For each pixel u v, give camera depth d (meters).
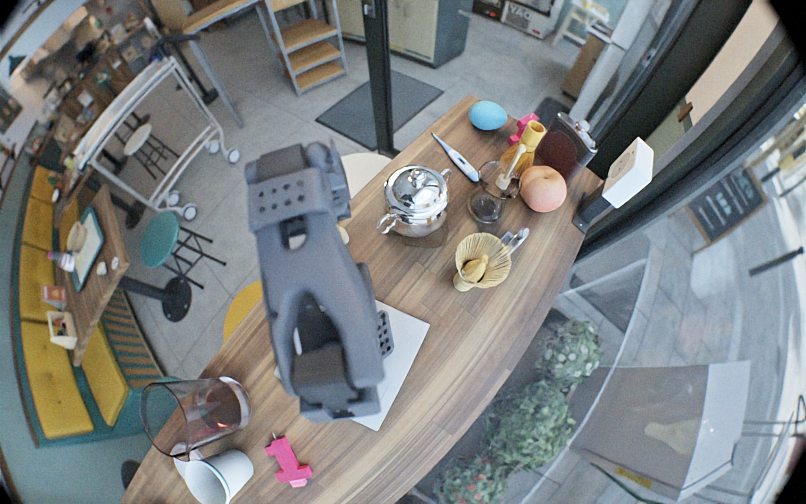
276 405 0.322
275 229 0.149
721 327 1.085
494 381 0.328
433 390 0.328
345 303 0.139
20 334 0.390
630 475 0.471
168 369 1.186
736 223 0.858
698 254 1.264
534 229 0.401
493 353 0.341
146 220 1.552
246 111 1.864
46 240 0.870
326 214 0.151
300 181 0.146
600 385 0.866
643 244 1.367
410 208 0.327
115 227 0.696
